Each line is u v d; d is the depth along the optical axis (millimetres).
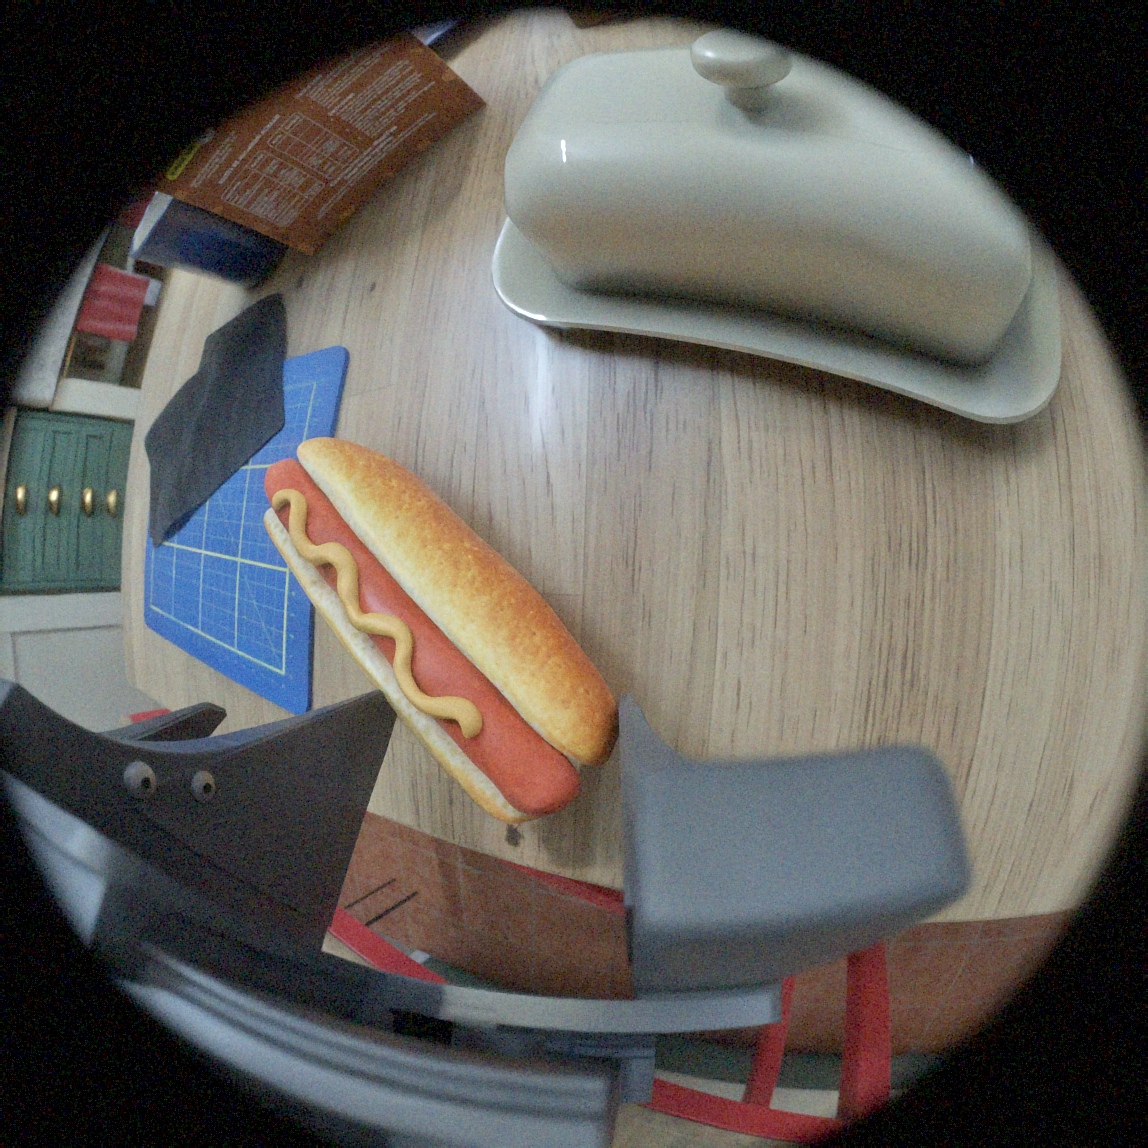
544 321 151
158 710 543
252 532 238
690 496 151
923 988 700
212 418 254
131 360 1442
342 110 145
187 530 275
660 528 155
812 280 103
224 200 156
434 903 1205
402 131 175
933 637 123
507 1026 58
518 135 105
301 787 103
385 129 169
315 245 219
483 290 178
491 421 178
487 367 178
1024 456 107
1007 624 112
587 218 110
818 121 71
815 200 78
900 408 123
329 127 151
